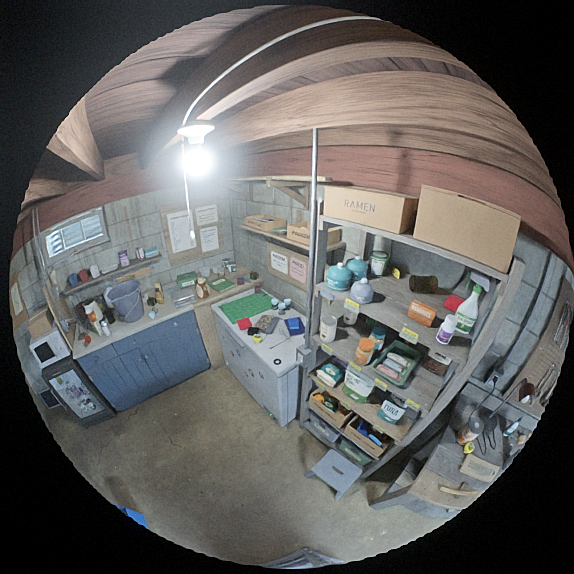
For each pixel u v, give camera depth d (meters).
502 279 0.380
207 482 1.151
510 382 0.676
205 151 1.278
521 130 0.151
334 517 0.926
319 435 1.493
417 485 0.546
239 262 2.496
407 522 0.714
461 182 0.691
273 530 0.831
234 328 1.574
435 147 0.655
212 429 1.597
